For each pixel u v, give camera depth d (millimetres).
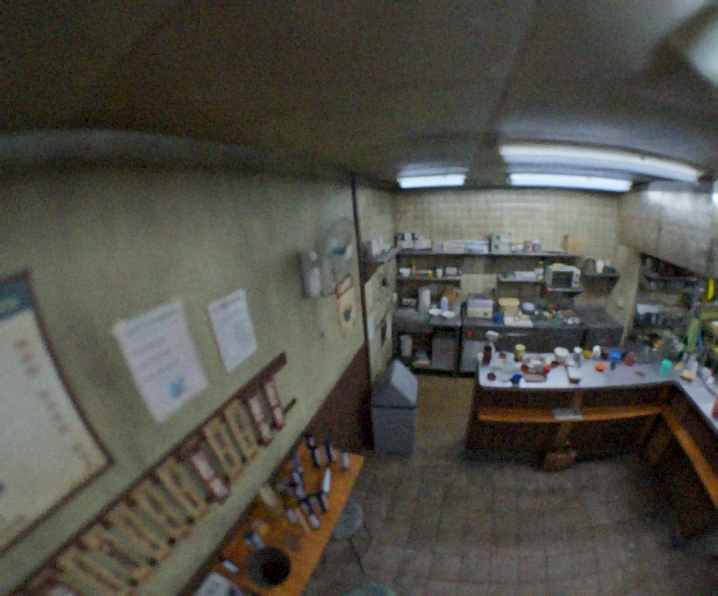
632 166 801
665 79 214
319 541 764
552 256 2833
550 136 820
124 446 441
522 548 1076
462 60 379
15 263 236
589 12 162
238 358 881
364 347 2198
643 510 873
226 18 216
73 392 340
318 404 1466
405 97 571
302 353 1311
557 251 2607
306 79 441
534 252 2719
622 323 2307
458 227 3133
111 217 453
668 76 200
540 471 1654
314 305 1429
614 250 2513
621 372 1372
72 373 352
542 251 2671
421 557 1192
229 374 839
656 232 1424
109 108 314
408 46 343
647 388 1295
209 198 745
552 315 2688
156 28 183
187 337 680
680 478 738
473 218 3042
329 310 1606
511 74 412
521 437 1761
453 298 3182
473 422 1862
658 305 1982
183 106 432
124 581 249
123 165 461
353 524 1069
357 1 228
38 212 277
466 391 2872
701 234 891
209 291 767
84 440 335
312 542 759
